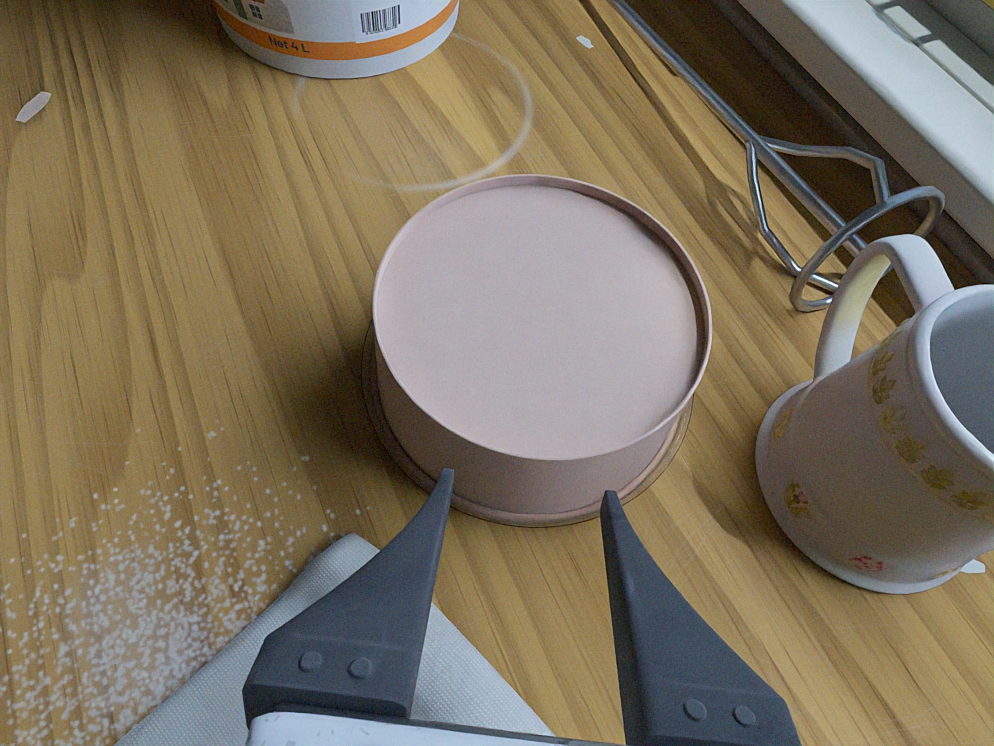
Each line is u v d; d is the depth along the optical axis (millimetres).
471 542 262
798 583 265
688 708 130
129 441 271
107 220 325
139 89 372
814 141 396
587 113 392
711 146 386
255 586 248
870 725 242
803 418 263
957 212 304
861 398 228
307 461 273
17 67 372
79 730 221
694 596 259
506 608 251
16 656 231
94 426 273
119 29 395
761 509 279
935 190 274
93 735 221
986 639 260
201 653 236
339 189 347
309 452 275
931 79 323
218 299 308
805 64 353
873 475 224
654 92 406
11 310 297
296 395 288
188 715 222
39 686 227
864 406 225
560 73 408
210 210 334
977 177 293
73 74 373
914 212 377
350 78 390
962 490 199
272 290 313
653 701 131
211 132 360
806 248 353
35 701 224
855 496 235
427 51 402
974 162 296
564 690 239
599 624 251
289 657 129
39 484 260
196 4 412
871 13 347
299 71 384
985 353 247
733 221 359
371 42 370
